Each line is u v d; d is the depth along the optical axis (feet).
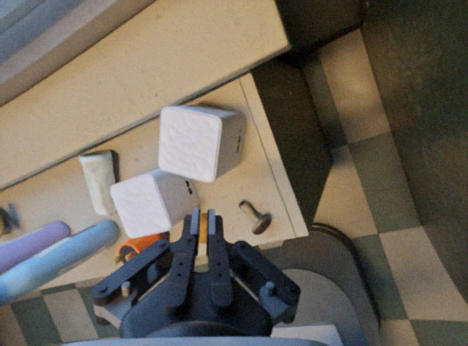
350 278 2.720
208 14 1.200
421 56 0.853
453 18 0.567
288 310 0.600
